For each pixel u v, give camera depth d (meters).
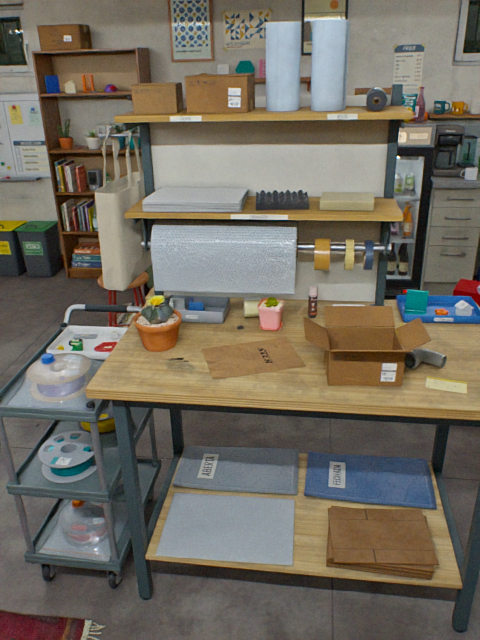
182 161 1.877
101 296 4.537
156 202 1.722
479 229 4.023
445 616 1.898
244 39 4.224
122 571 2.054
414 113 3.945
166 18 4.240
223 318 1.923
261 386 1.560
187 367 1.664
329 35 1.507
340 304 1.965
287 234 1.742
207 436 2.837
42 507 2.413
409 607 1.933
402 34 4.069
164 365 1.680
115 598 1.996
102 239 1.843
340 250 1.794
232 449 2.370
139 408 2.261
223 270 1.795
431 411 1.451
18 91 4.619
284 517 2.032
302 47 4.181
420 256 4.130
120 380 1.608
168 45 4.317
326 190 1.852
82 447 1.938
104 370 1.662
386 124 1.742
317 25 1.515
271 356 1.710
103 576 2.083
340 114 1.532
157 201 1.726
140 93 1.633
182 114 1.613
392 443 2.747
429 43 4.069
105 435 2.104
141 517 1.839
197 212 1.713
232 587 2.026
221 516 2.043
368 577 1.794
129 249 1.889
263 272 1.836
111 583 1.997
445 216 4.019
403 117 1.514
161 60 4.369
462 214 3.996
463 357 1.677
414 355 1.599
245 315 1.942
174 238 1.788
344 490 2.128
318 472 2.223
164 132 1.846
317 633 1.855
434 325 1.876
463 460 2.619
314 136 1.786
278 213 1.678
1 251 4.906
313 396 1.508
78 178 4.553
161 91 1.626
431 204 3.997
